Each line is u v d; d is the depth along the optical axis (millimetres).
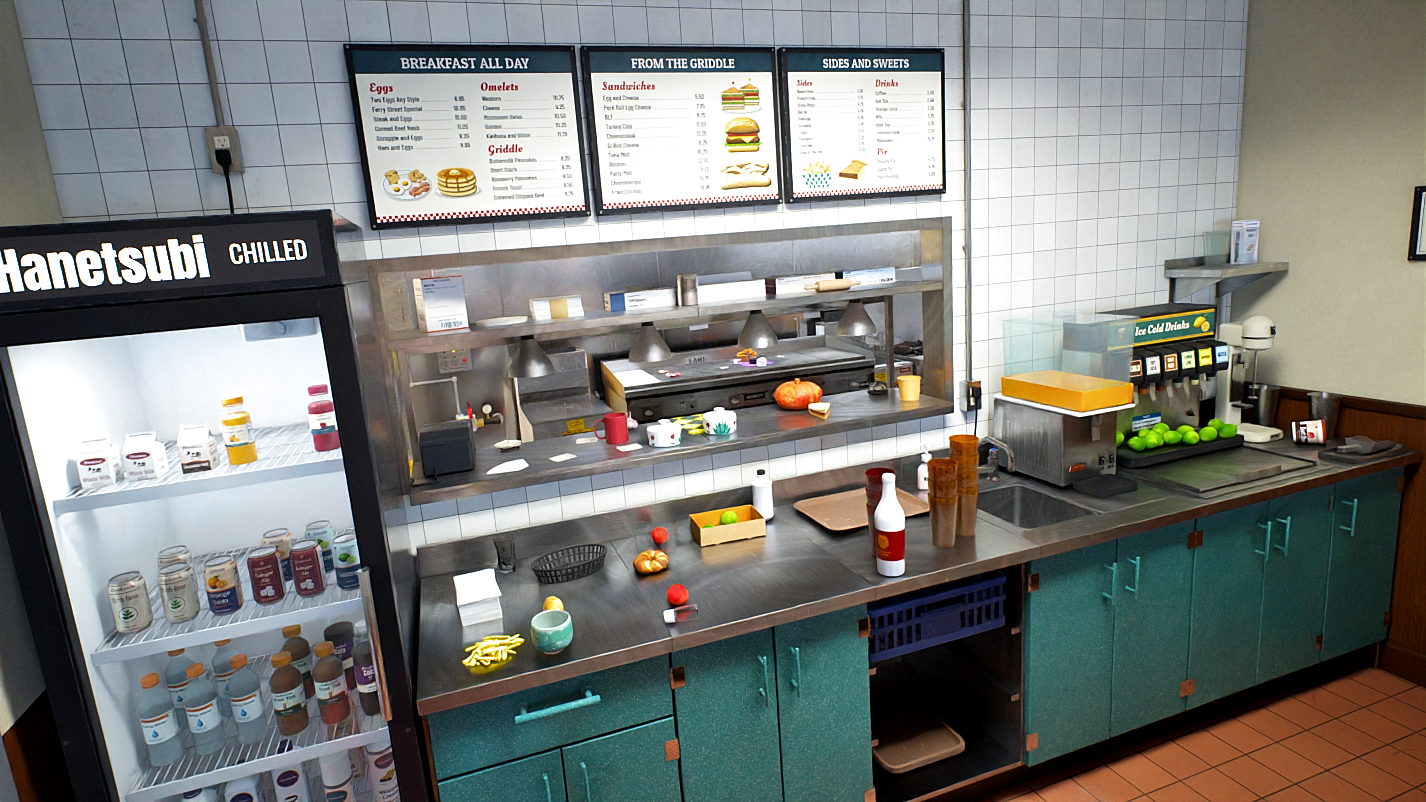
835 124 2466
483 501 2313
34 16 1786
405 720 1618
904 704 2608
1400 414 2703
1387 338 2718
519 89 2131
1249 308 3167
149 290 1351
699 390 4968
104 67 1845
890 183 2566
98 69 1841
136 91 1873
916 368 5450
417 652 1936
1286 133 2944
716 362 5508
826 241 6032
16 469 1323
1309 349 2968
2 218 1597
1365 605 2744
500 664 1729
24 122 1742
